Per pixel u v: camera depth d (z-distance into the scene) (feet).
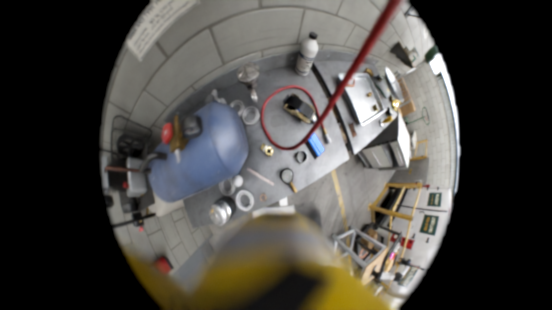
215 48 0.917
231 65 1.327
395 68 2.516
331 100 0.566
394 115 2.013
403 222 2.746
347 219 4.306
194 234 2.596
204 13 0.409
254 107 1.529
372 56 1.857
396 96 1.445
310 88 1.729
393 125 2.365
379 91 2.025
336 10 0.731
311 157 1.573
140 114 0.589
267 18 0.832
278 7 0.710
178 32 0.374
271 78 1.691
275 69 1.726
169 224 1.642
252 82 1.092
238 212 1.385
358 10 0.589
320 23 1.016
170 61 0.577
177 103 1.213
